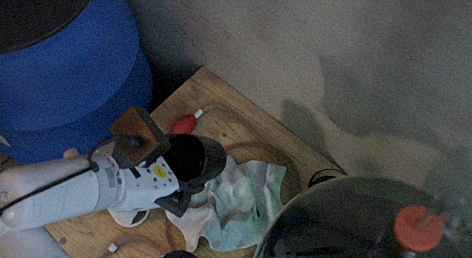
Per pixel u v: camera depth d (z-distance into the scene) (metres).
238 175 1.127
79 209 0.722
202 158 0.987
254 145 1.210
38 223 0.683
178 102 1.261
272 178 1.124
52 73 1.025
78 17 1.013
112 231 1.133
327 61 0.935
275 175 1.126
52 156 1.251
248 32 1.052
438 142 0.876
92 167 0.729
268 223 1.125
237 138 1.218
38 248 0.692
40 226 0.726
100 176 0.739
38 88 1.038
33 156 1.259
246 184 1.127
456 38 0.698
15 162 1.537
